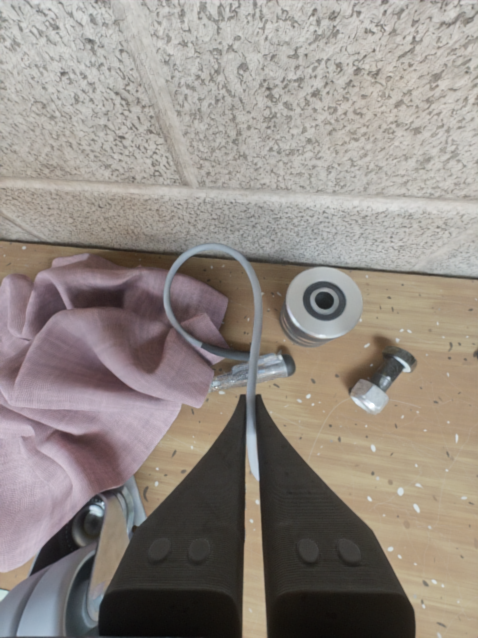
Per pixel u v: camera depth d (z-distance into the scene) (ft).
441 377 0.613
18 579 0.554
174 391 0.520
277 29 0.266
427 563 0.513
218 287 0.725
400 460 0.569
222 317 0.686
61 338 0.559
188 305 0.681
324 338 0.489
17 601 0.377
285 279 0.718
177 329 0.604
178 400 0.533
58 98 0.370
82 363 0.585
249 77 0.312
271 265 0.734
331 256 0.718
